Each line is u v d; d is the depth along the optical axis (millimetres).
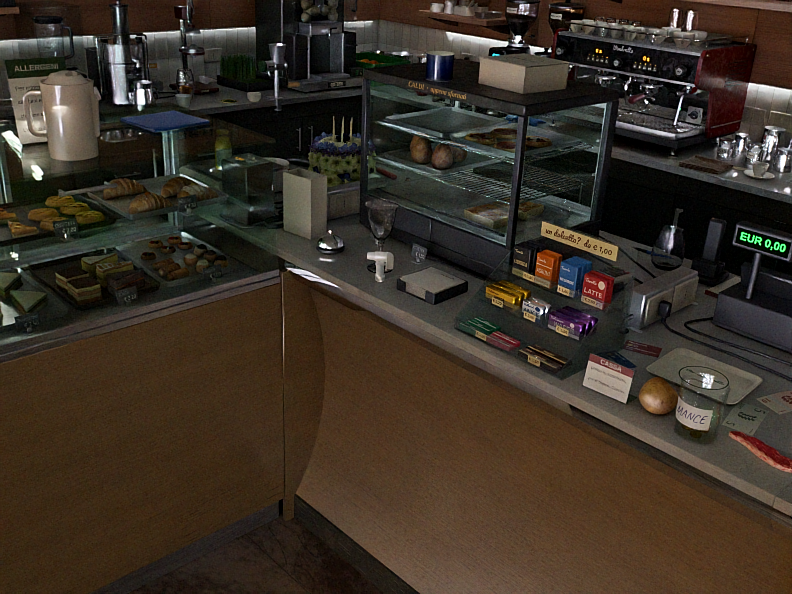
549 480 2126
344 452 2756
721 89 3689
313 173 2573
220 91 4621
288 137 4638
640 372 1891
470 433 2305
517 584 2272
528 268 2048
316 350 2714
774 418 1735
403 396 2487
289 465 2806
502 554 2307
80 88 2006
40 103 2174
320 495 2804
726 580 1807
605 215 3924
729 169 3572
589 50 3882
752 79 3848
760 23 3759
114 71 4065
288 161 3330
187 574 2637
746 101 3903
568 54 3970
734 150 3790
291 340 2624
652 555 1946
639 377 1869
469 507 2382
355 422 2706
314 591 2596
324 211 2581
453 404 2310
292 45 4628
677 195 3626
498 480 2278
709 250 2382
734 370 1901
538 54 4273
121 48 4018
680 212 3616
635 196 3780
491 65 2281
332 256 2452
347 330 2567
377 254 2264
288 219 2609
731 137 4004
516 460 2197
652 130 3670
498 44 4889
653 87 3738
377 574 2602
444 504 2452
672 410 1746
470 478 2361
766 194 3318
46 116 2027
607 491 1978
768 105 3835
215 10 4725
